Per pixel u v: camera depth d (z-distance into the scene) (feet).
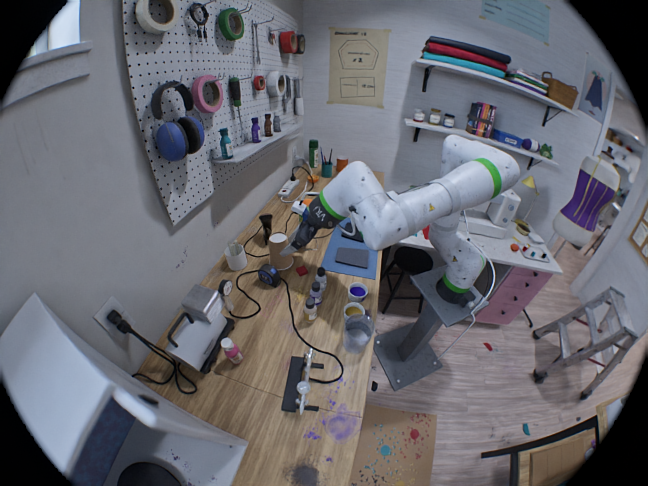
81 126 0.840
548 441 1.356
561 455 1.349
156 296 1.763
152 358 1.591
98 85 0.841
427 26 2.880
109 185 1.168
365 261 2.629
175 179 1.720
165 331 1.827
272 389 1.520
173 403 1.324
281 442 1.208
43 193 0.701
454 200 1.579
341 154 5.070
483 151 1.744
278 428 1.287
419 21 2.862
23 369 0.334
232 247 2.390
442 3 2.475
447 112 3.825
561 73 2.281
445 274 2.887
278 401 1.448
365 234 1.640
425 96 3.771
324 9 3.122
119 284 1.358
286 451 1.159
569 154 3.192
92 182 1.031
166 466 0.904
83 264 1.043
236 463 1.033
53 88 0.550
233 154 2.272
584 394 2.507
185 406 1.325
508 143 3.362
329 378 1.606
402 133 4.390
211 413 1.319
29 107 0.447
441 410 3.444
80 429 0.302
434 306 2.822
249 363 1.679
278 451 1.155
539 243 3.731
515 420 2.892
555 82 2.156
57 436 0.238
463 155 1.934
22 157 0.509
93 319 1.119
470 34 2.692
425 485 2.329
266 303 2.177
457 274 2.621
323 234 3.085
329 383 1.574
